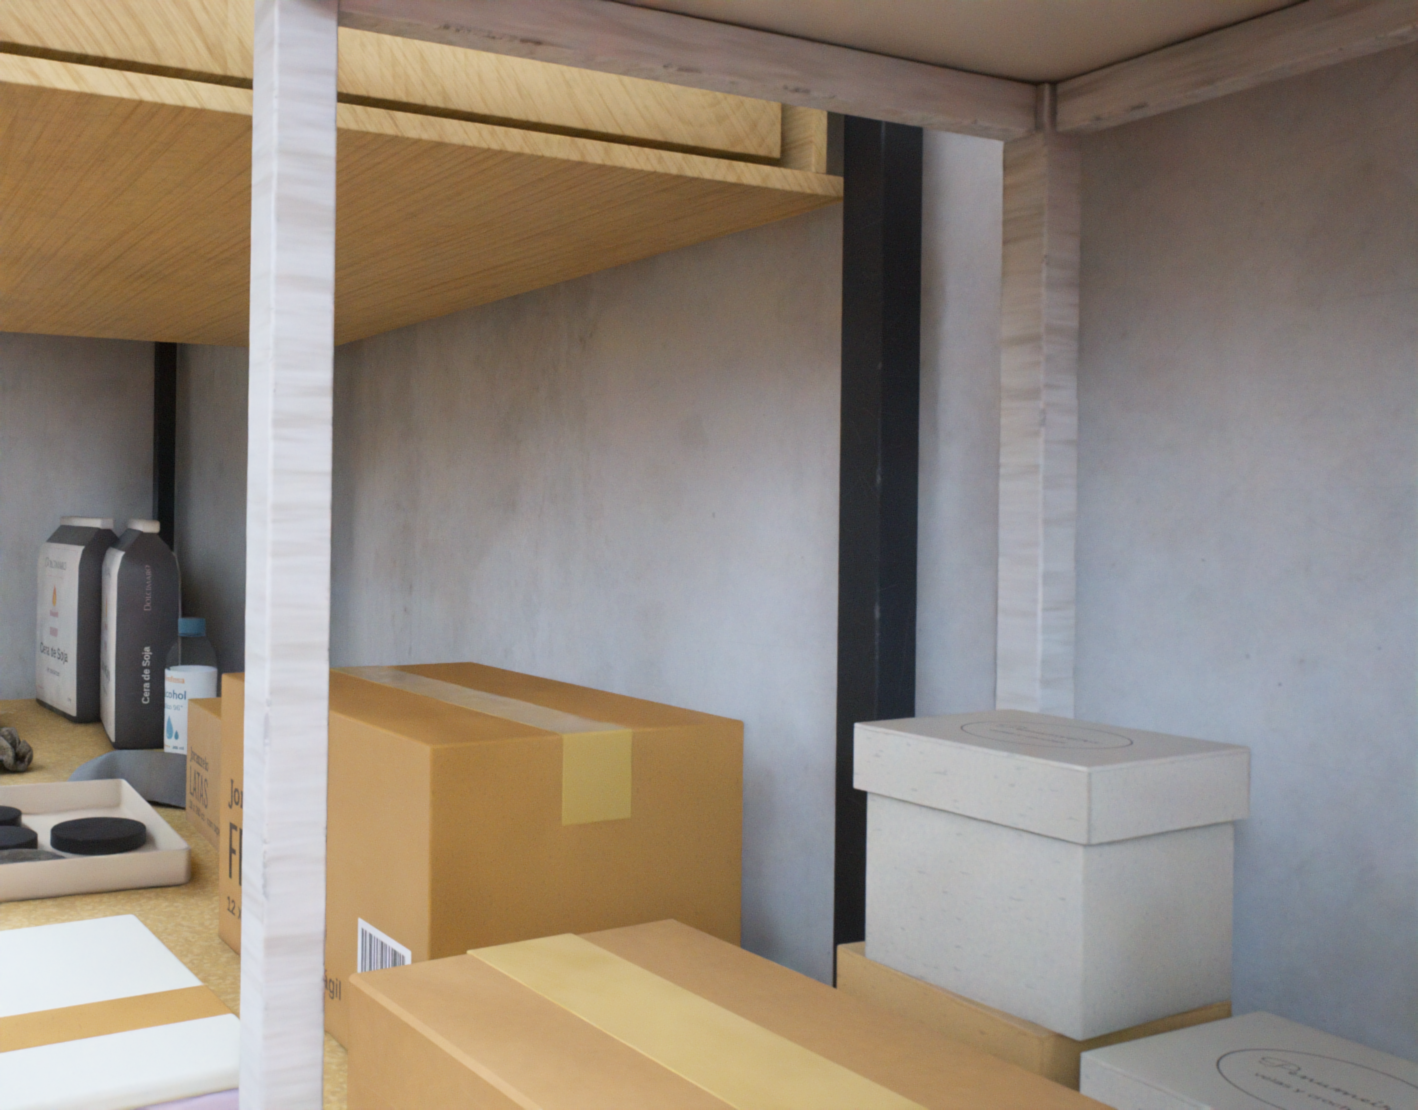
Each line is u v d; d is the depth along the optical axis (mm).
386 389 1409
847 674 715
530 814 679
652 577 968
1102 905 471
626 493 1000
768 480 854
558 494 1089
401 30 492
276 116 459
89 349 2112
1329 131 543
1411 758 513
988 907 498
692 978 456
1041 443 612
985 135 618
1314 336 548
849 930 711
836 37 559
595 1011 423
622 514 1004
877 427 698
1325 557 543
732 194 721
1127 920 477
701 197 729
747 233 876
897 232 701
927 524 734
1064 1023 470
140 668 1618
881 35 556
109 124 604
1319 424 546
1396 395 519
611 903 702
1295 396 554
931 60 586
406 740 675
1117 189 631
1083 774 461
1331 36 501
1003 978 492
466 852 661
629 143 694
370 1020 440
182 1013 691
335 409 1542
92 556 1812
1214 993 503
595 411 1040
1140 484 618
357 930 723
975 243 706
